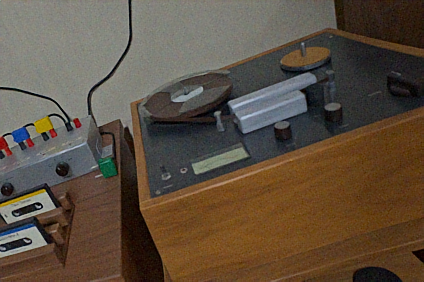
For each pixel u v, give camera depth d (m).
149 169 0.459
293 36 0.692
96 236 0.465
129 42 0.737
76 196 0.579
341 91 0.394
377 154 0.323
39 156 0.635
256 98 0.425
